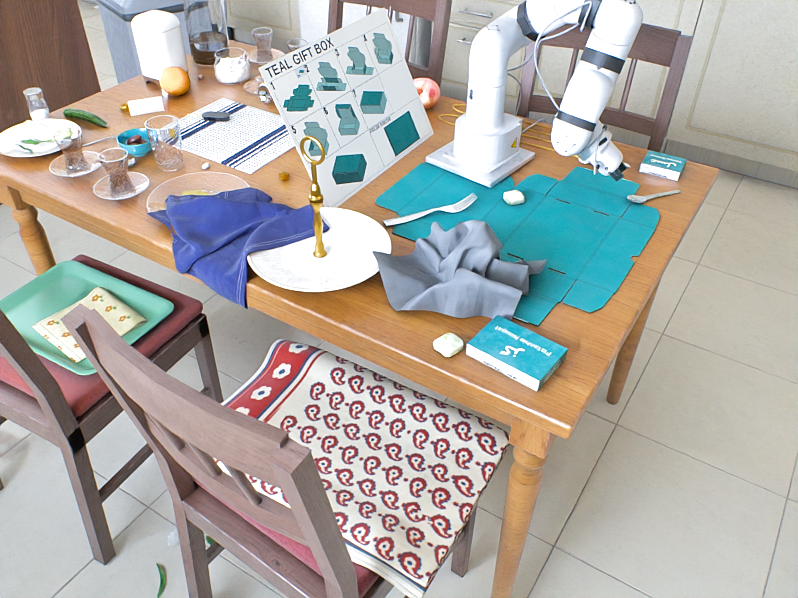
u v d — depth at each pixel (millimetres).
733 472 1862
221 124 1732
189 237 1327
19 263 2540
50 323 1586
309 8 3648
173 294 1684
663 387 2096
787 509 1776
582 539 1706
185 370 2134
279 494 1214
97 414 1458
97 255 2582
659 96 3011
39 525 1723
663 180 1547
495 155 1535
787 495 1811
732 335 2276
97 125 1730
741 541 1706
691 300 2411
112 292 1682
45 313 1622
